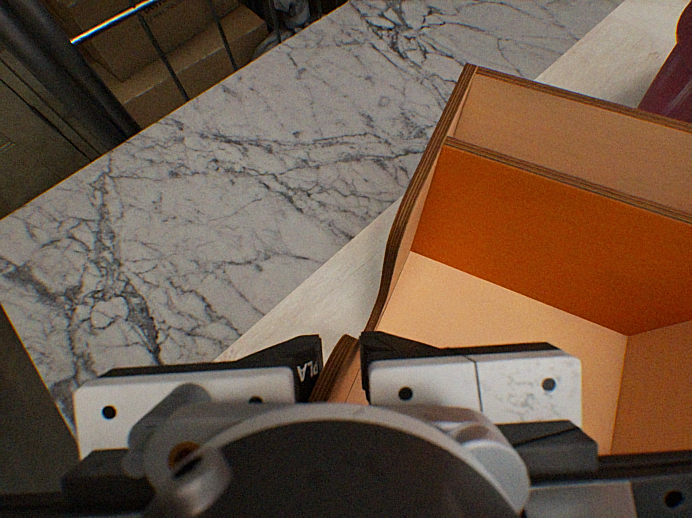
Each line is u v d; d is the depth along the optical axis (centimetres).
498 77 16.6
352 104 32.6
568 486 6.0
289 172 29.7
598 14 36.7
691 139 15.1
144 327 24.6
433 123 31.4
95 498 6.1
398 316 23.5
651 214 13.5
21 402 97.2
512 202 16.3
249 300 25.2
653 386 18.9
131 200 29.0
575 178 14.2
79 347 24.2
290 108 32.6
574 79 32.7
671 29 35.0
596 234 15.7
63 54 32.7
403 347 11.4
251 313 24.8
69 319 25.0
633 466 6.4
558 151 18.5
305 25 72.9
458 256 23.0
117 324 24.8
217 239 27.3
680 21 21.3
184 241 27.3
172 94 80.2
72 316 25.1
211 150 30.9
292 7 69.8
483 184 16.1
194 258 26.7
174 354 23.8
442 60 34.6
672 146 15.7
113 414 6.8
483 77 16.7
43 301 25.6
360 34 36.5
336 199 28.4
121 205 28.8
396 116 31.8
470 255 22.2
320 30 36.9
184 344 24.1
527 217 16.7
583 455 6.2
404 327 23.2
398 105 32.3
